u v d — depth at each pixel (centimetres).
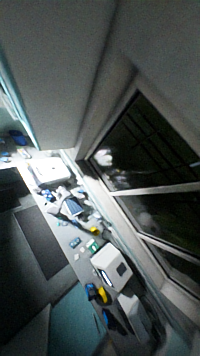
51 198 104.3
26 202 162.2
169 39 18.0
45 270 137.2
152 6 17.8
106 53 27.6
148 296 103.7
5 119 93.0
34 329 102.7
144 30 19.9
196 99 18.7
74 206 101.0
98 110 43.2
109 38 25.4
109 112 47.2
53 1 18.2
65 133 58.0
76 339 85.5
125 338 82.1
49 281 134.5
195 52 16.5
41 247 145.9
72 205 101.3
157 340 84.1
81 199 118.6
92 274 91.4
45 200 101.4
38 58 24.5
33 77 27.7
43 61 25.4
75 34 23.0
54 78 29.8
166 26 17.6
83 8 20.1
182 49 17.4
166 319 97.2
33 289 125.4
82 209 103.1
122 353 77.7
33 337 96.7
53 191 108.7
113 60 27.1
